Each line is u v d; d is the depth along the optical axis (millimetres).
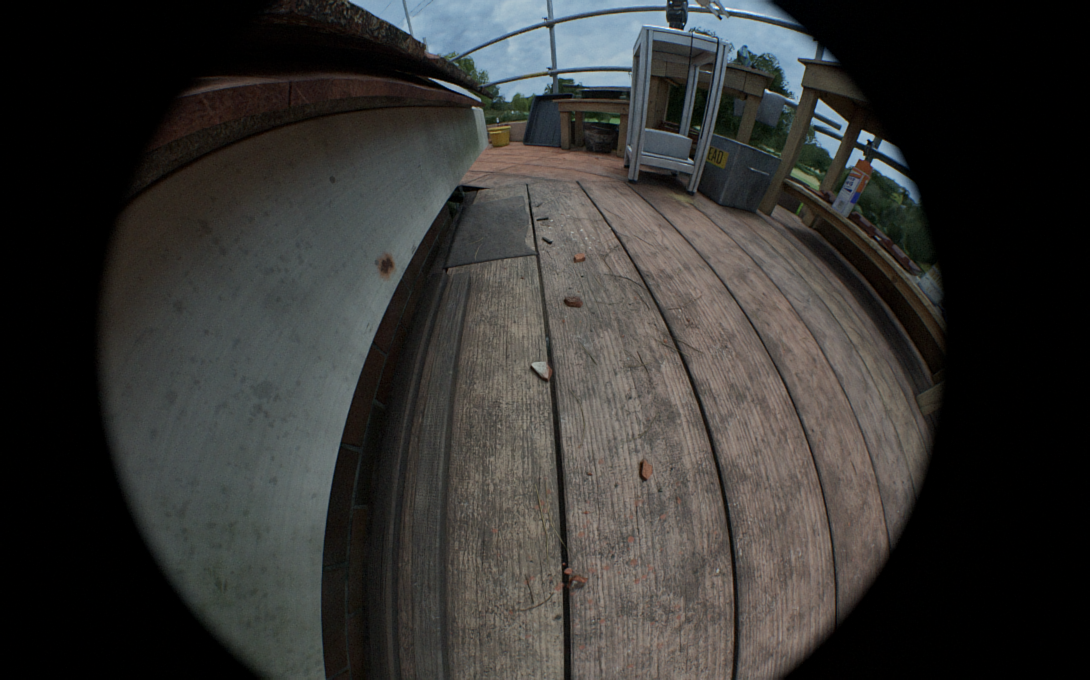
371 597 153
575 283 457
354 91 55
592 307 415
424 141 226
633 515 217
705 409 278
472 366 368
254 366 64
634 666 96
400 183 187
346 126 99
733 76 397
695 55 379
